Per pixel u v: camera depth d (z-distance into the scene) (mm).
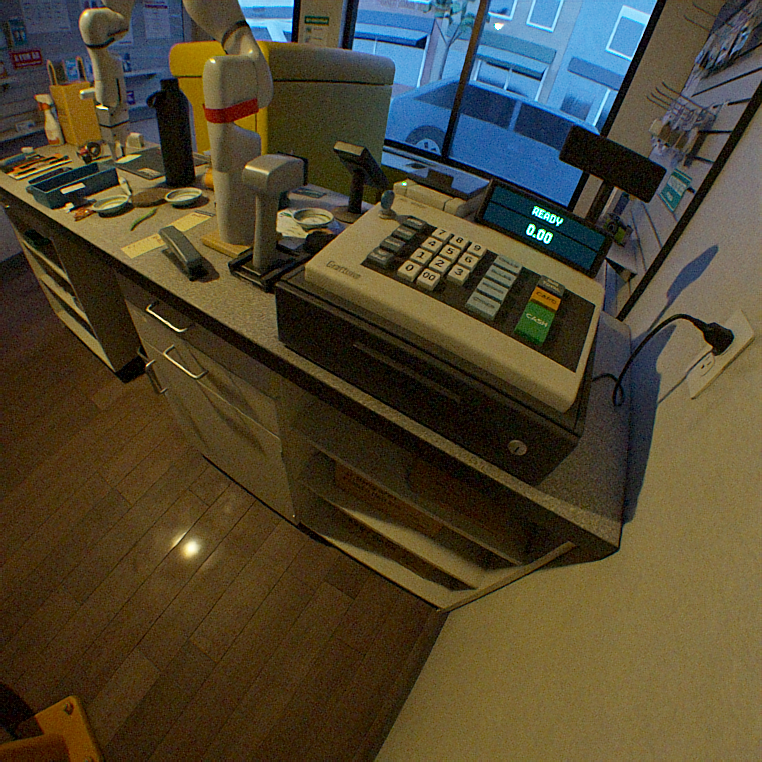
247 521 1187
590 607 383
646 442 467
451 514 687
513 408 363
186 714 756
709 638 197
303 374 475
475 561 872
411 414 448
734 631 180
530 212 474
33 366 1327
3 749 398
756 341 298
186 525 1118
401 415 458
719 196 504
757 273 330
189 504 1167
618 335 725
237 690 841
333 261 415
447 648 830
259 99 447
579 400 391
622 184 435
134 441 1256
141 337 822
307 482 918
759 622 164
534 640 462
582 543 420
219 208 561
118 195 686
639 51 1147
